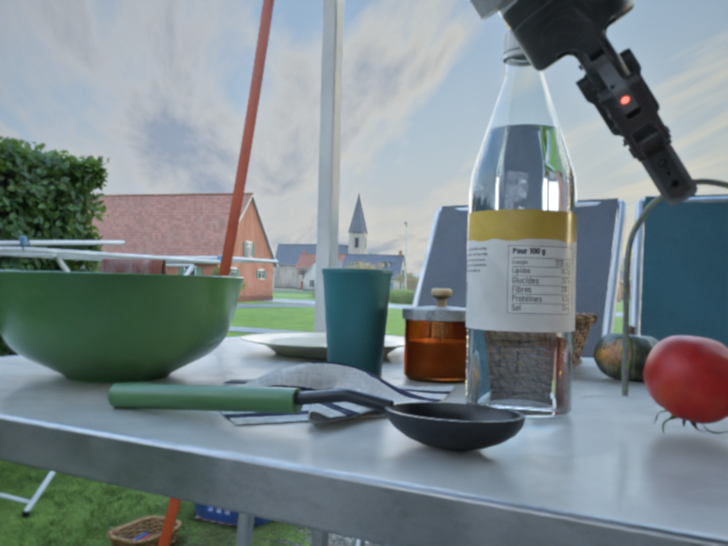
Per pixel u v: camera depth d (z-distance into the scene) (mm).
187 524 2266
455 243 1826
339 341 707
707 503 310
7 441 459
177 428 440
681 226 1548
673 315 1465
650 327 1466
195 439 411
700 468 372
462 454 390
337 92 1273
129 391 494
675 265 1514
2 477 2744
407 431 392
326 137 1267
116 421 457
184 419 470
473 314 516
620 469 366
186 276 595
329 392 434
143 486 400
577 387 672
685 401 440
